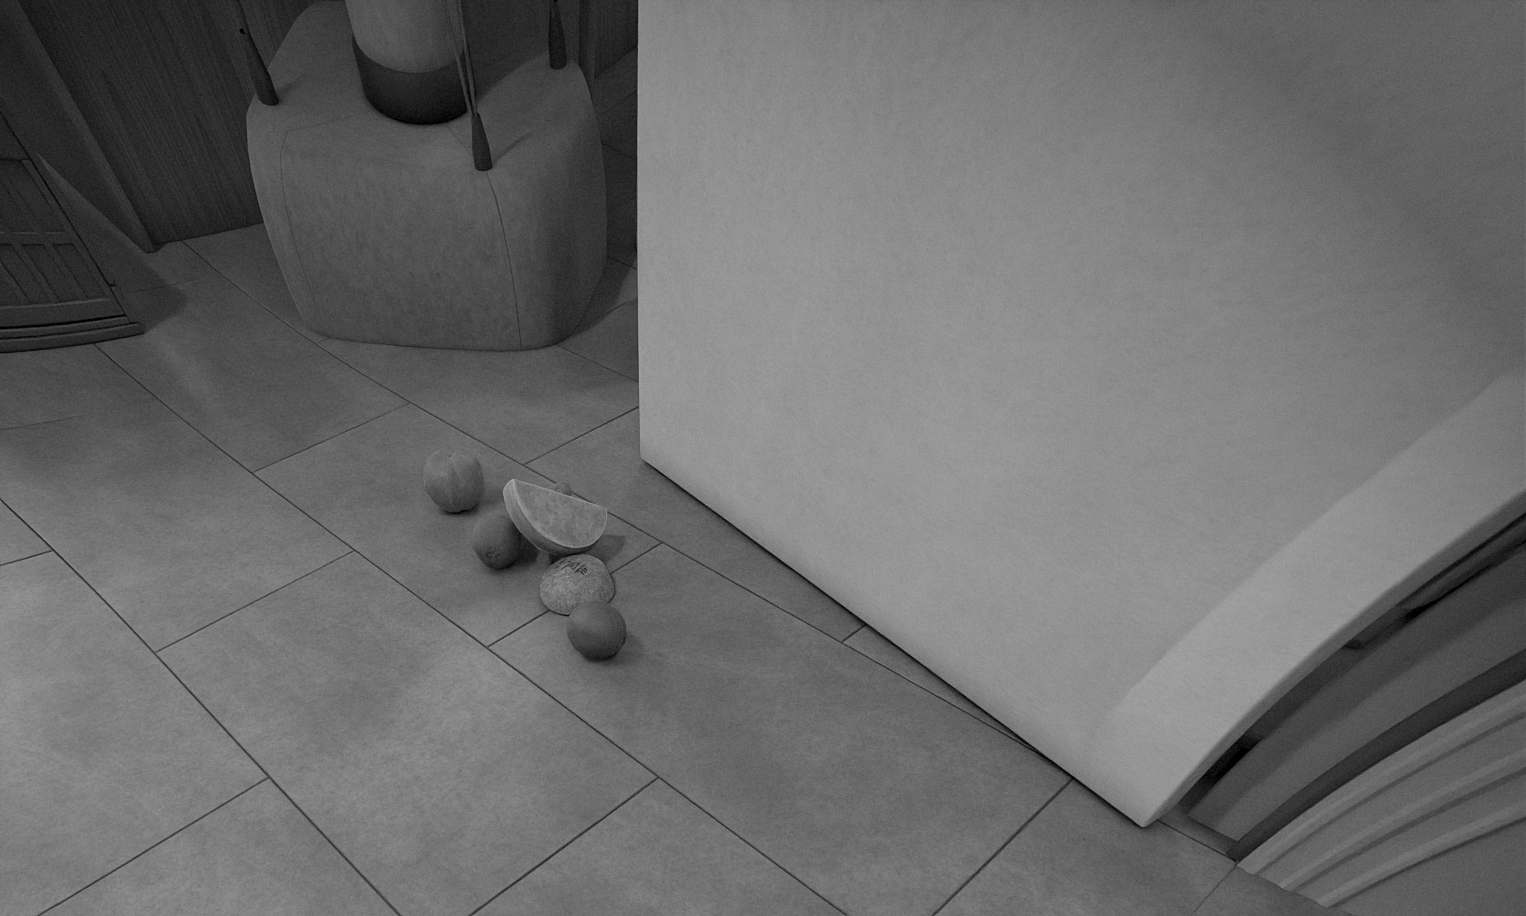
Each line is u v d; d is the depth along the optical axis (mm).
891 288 708
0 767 877
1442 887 651
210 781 850
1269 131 537
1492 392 509
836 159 718
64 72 1498
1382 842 649
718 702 878
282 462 1217
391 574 1041
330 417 1289
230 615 1010
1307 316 536
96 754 882
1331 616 567
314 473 1195
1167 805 724
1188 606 620
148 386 1348
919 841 759
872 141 691
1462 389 513
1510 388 507
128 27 1521
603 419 1241
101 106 1522
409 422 1268
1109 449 618
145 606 1031
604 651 896
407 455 1210
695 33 808
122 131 1538
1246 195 544
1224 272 553
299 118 1324
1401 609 783
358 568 1052
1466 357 511
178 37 1550
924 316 693
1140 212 574
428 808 813
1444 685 605
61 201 1344
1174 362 576
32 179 1330
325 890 762
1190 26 555
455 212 1271
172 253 1585
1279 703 749
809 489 896
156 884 776
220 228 1634
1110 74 578
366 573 1045
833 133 715
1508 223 499
